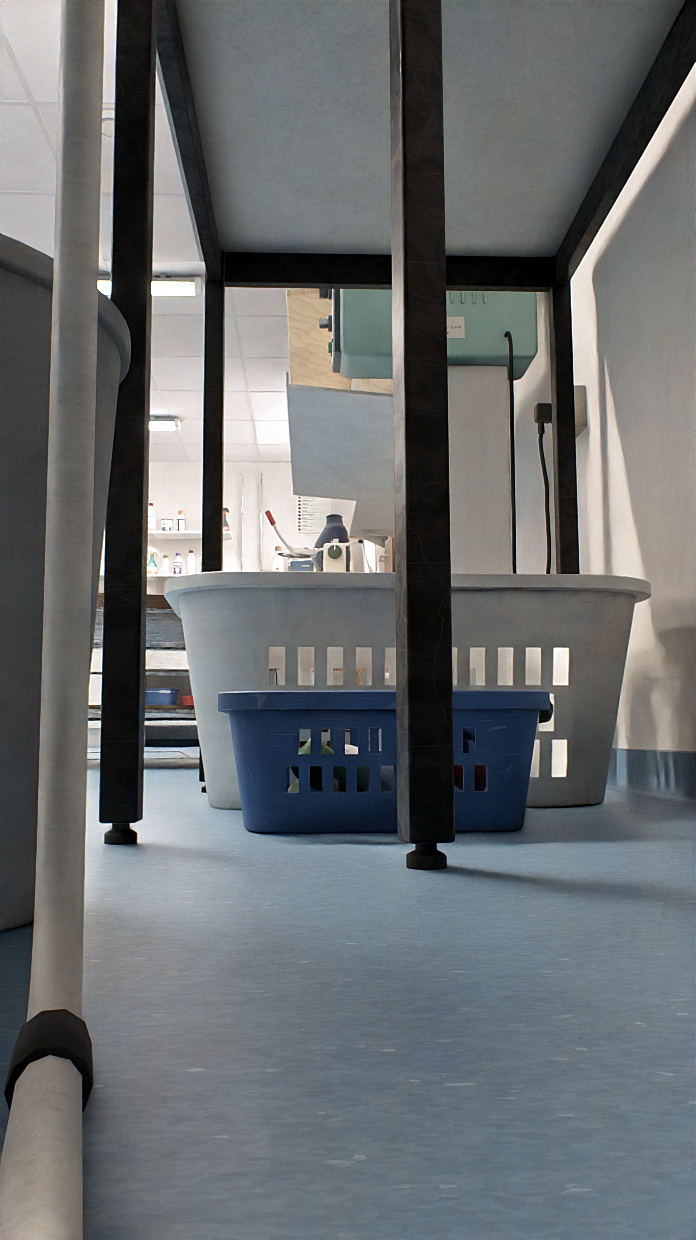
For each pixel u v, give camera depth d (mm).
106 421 480
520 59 1092
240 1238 160
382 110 1180
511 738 827
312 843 749
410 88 648
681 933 403
